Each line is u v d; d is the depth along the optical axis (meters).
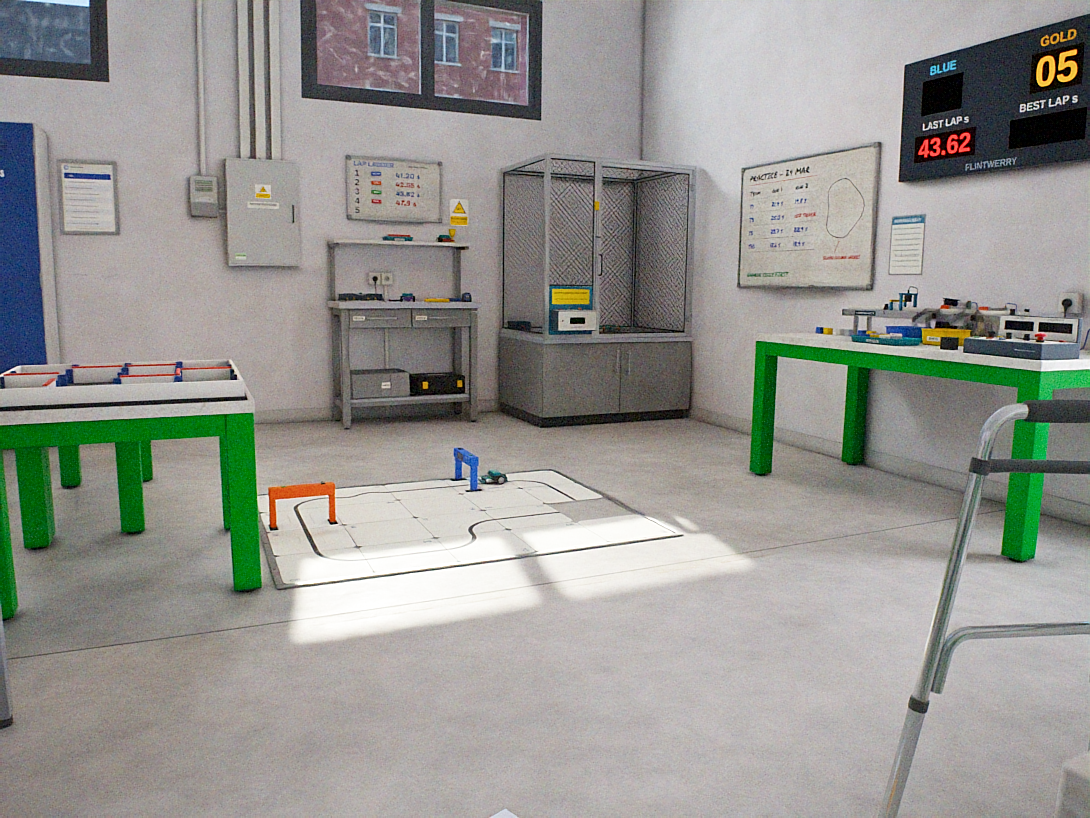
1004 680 2.008
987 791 1.549
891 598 2.563
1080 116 3.243
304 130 5.487
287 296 5.597
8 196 4.428
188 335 5.367
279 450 4.749
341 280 5.734
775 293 5.168
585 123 6.335
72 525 3.209
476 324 5.734
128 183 5.088
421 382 5.720
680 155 6.062
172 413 2.376
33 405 2.244
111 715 1.793
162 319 5.286
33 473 2.856
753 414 4.255
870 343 3.530
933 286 4.054
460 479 4.056
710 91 5.675
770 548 3.060
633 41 6.406
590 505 3.645
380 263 5.832
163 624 2.293
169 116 5.130
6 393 2.211
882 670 2.070
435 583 2.664
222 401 2.449
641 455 4.743
